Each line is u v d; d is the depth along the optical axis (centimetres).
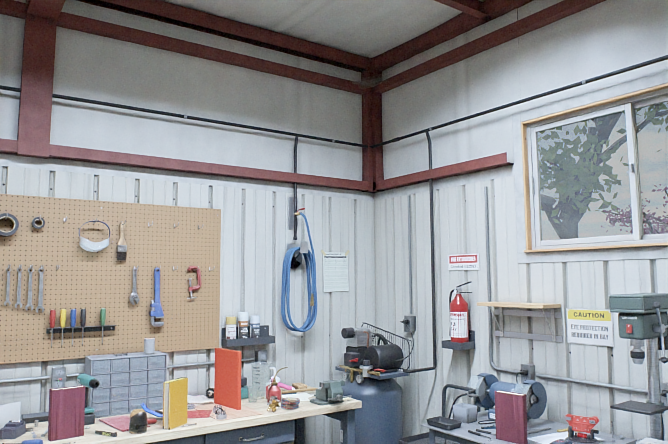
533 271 310.0
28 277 287.6
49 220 295.8
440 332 366.0
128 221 319.6
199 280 338.5
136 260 320.3
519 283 317.4
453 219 361.1
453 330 339.7
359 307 412.0
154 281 323.2
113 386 291.9
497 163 327.0
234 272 357.5
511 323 320.0
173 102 344.8
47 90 296.9
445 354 360.2
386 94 425.0
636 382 260.1
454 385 345.1
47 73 297.6
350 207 415.3
